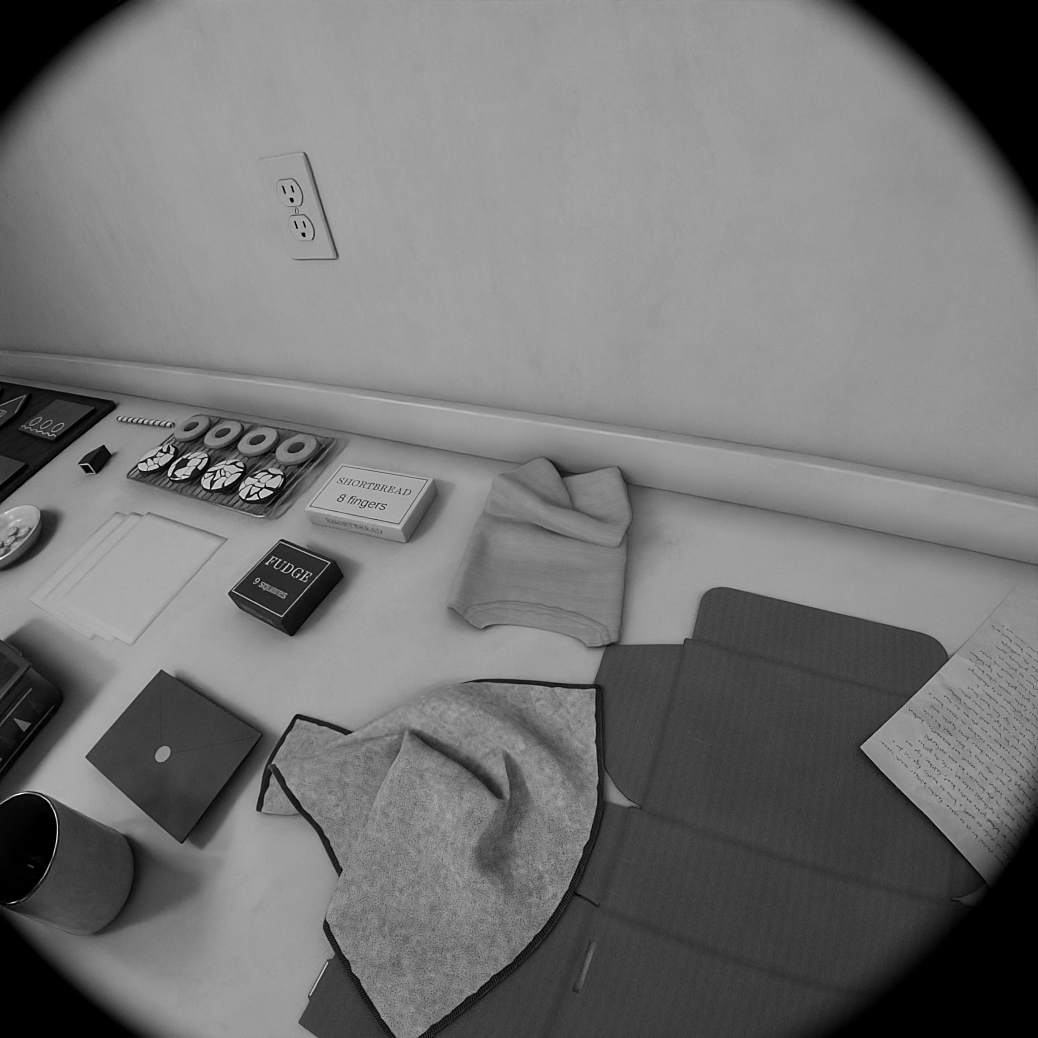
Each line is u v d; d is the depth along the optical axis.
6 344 1.161
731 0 0.312
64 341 1.022
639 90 0.379
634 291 0.496
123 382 0.972
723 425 0.553
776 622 0.474
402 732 0.446
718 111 0.367
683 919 0.332
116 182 0.660
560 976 0.320
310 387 0.756
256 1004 0.326
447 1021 0.307
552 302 0.539
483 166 0.470
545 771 0.403
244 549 0.647
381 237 0.567
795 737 0.402
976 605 0.450
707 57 0.345
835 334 0.443
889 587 0.481
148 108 0.557
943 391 0.430
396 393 0.726
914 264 0.377
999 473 0.452
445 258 0.554
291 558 0.585
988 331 0.381
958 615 0.447
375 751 0.430
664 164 0.410
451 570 0.576
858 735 0.393
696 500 0.594
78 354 1.033
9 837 0.357
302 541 0.642
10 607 0.637
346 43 0.434
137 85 0.539
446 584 0.564
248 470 0.759
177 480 0.735
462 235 0.528
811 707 0.416
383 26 0.413
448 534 0.614
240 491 0.690
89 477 0.818
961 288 0.371
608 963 0.321
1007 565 0.471
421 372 0.680
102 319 0.905
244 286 0.703
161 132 0.576
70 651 0.573
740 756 0.400
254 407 0.842
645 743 0.419
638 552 0.556
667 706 0.438
